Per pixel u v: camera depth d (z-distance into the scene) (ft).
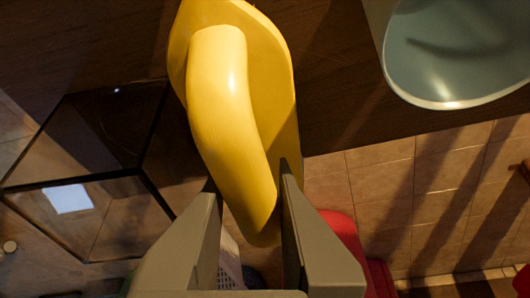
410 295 7.318
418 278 7.484
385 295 6.182
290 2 0.556
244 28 0.454
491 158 4.657
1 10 0.563
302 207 0.459
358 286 0.356
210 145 0.414
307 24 0.583
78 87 0.676
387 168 4.801
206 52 0.425
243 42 0.448
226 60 0.412
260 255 6.705
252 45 0.472
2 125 4.163
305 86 0.677
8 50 0.616
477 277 7.155
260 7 0.561
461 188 5.150
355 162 4.701
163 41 0.605
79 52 0.619
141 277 0.357
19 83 0.668
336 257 0.386
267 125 0.582
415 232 6.097
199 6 0.432
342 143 0.796
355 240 5.274
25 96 0.691
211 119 0.400
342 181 5.010
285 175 0.524
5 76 0.656
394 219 5.775
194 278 0.380
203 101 0.400
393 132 0.771
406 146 4.477
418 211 5.604
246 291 0.345
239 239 6.240
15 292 7.977
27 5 0.557
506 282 6.959
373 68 0.648
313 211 0.453
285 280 0.515
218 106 0.397
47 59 0.630
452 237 6.235
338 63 0.639
